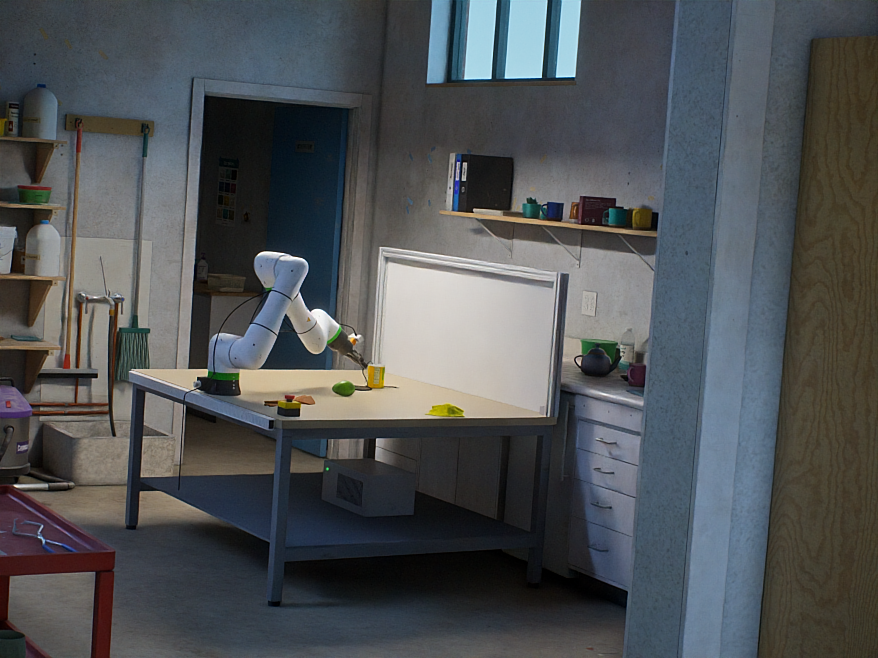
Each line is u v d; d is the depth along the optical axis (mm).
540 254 8983
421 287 8570
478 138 9525
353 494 7822
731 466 2616
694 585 2606
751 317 2620
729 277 2576
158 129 9837
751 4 2543
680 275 2630
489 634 6821
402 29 10278
